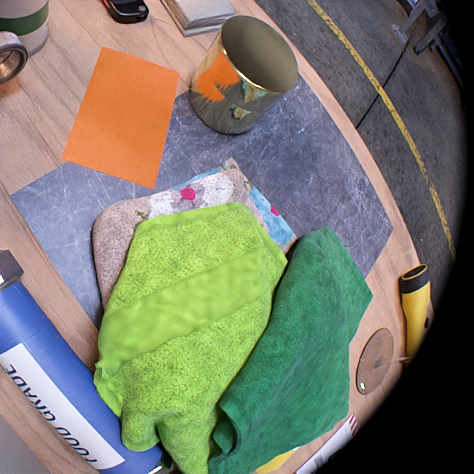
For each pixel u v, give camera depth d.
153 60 0.373
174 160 0.331
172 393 0.187
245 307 0.220
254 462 0.191
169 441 0.194
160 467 0.184
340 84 1.509
